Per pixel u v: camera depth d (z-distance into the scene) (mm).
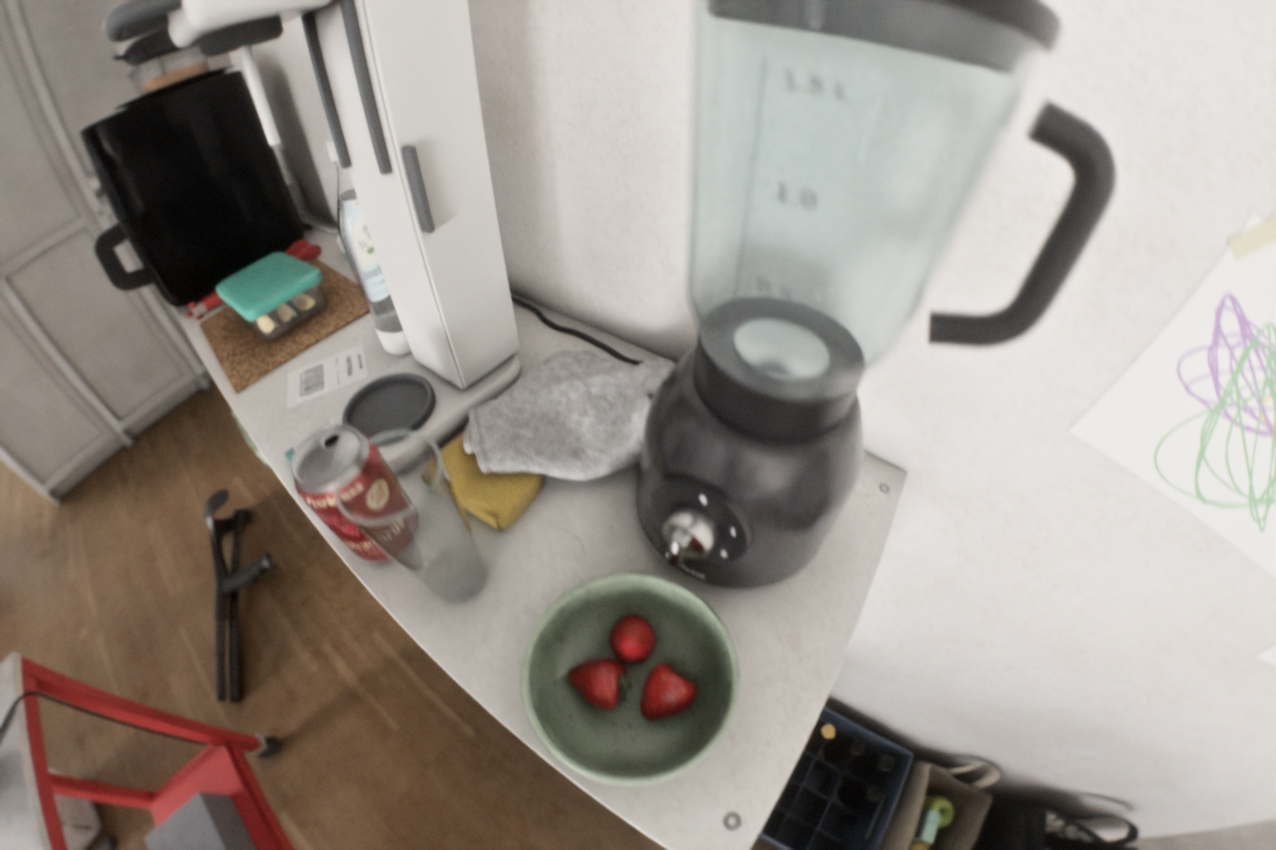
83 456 1338
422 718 992
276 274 553
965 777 758
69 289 1096
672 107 330
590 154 406
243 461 1536
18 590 971
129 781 698
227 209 600
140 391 1521
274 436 429
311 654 1069
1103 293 222
